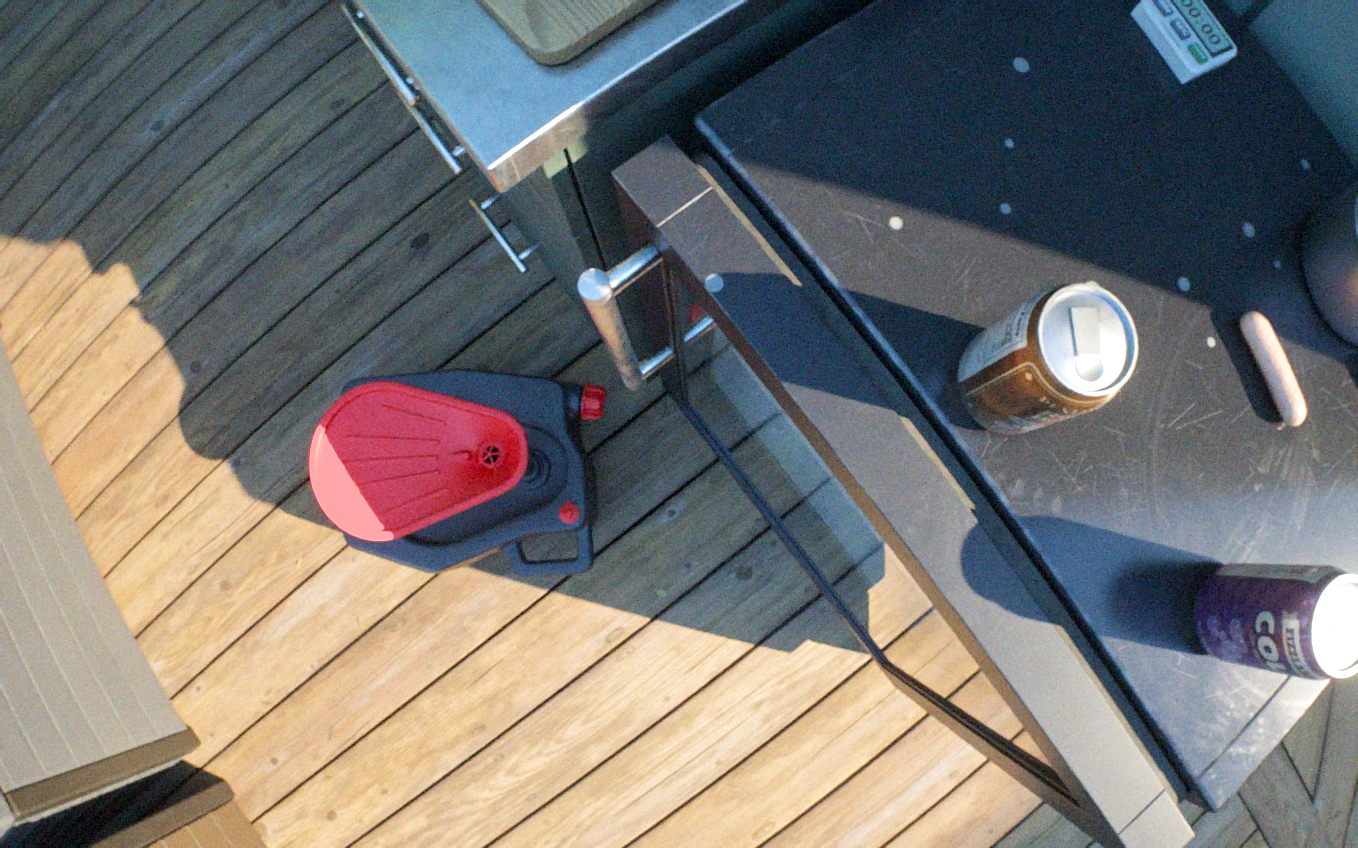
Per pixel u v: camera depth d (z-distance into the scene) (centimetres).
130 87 142.7
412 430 96.5
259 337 136.9
